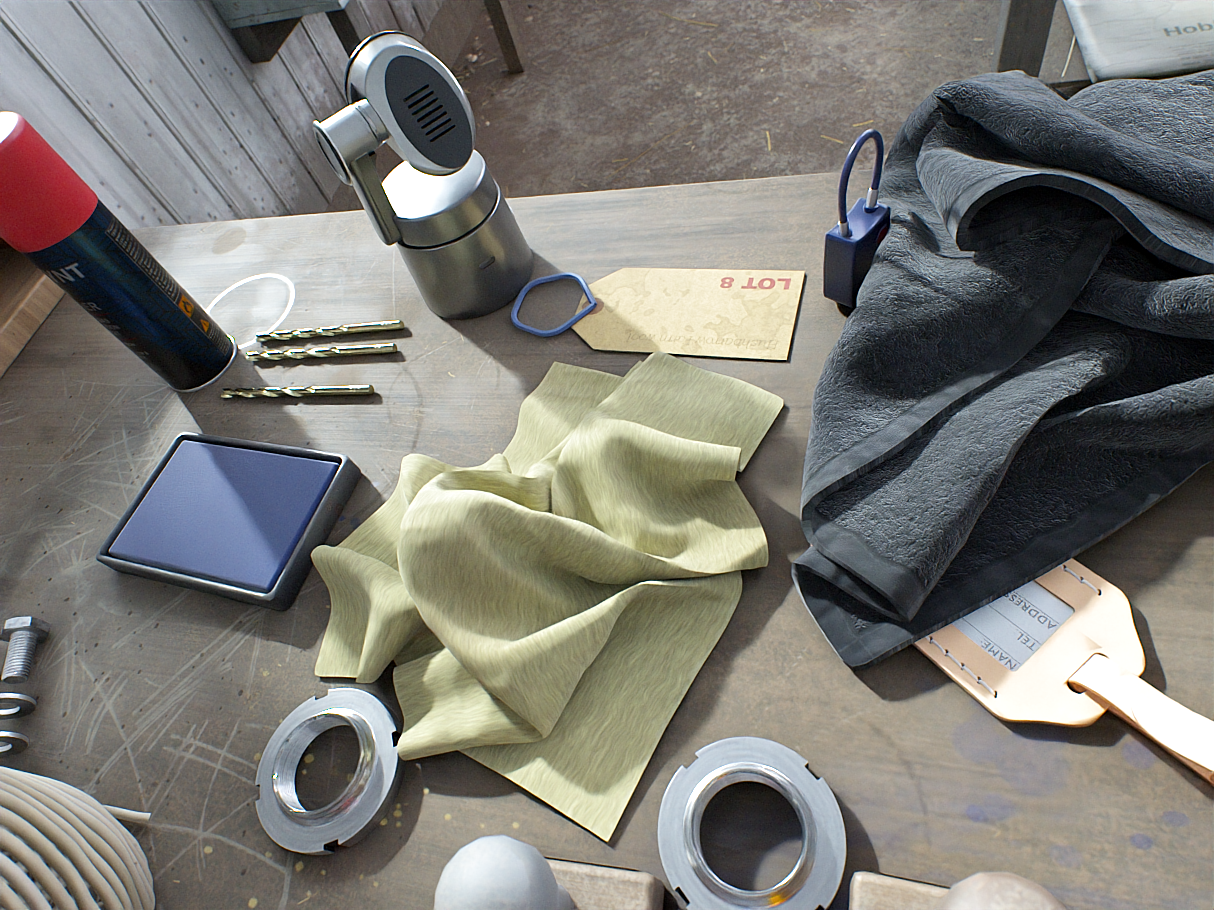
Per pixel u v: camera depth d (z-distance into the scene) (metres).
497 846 0.186
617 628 0.287
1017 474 0.275
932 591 0.260
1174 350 0.286
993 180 0.280
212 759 0.300
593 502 0.305
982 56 1.687
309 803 0.280
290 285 0.463
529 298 0.404
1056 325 0.306
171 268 0.506
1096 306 0.282
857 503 0.270
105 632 0.348
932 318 0.289
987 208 0.312
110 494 0.399
